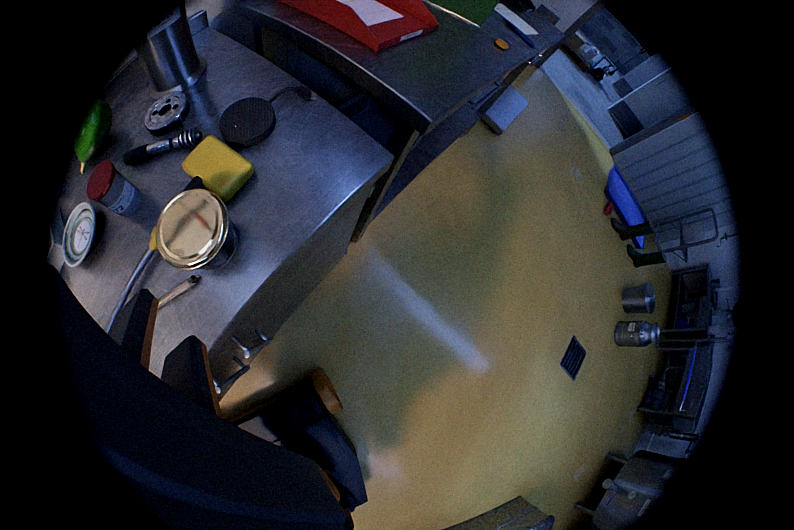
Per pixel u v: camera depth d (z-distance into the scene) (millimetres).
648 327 1442
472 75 394
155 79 212
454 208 1412
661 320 2115
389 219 1296
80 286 191
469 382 1298
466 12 414
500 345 1379
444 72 375
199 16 238
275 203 291
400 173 1059
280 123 305
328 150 319
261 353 1046
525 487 1318
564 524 1393
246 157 287
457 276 1358
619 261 1874
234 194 274
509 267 1465
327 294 1165
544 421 1413
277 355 1065
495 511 1204
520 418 1362
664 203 1968
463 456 1232
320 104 324
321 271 783
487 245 1440
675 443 1319
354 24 309
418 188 1367
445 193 1410
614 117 2448
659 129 1469
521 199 1575
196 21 244
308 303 1136
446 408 1244
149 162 244
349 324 1174
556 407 1454
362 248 1238
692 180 1459
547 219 1624
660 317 2109
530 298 1483
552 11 1334
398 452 1145
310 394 897
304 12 321
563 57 2366
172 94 242
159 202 247
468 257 1393
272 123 287
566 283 1599
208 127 275
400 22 369
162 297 230
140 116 239
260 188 288
